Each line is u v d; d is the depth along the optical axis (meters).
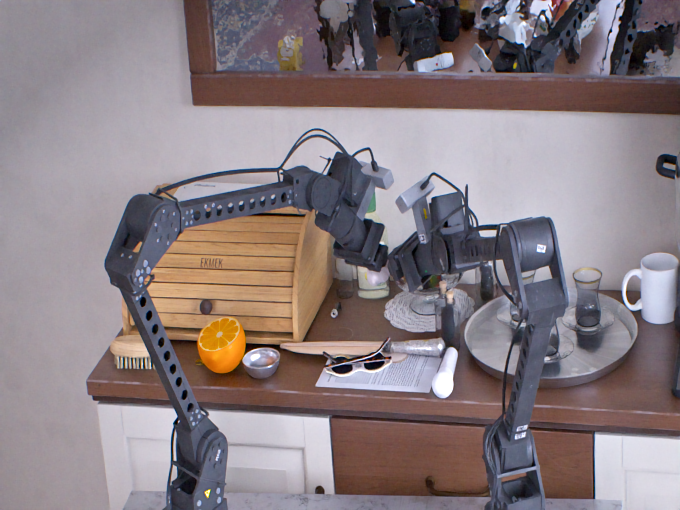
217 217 3.142
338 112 3.740
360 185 3.382
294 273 3.581
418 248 3.387
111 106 3.864
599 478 3.390
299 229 3.634
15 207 4.022
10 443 4.281
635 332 3.504
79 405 4.188
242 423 3.538
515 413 3.061
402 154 3.742
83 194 3.966
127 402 3.588
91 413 4.188
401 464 3.485
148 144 3.878
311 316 3.682
